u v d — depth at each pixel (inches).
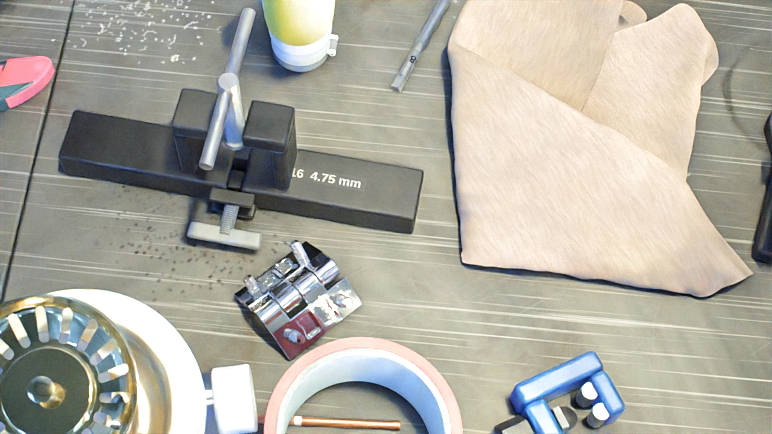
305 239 25.50
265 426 21.59
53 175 25.88
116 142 25.41
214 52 27.42
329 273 24.45
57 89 26.82
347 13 28.05
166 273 25.02
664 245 25.02
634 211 25.20
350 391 24.10
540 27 27.92
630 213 25.21
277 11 24.61
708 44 27.28
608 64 27.26
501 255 24.97
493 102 26.01
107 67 27.12
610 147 25.47
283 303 24.08
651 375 24.54
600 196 25.31
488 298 25.11
